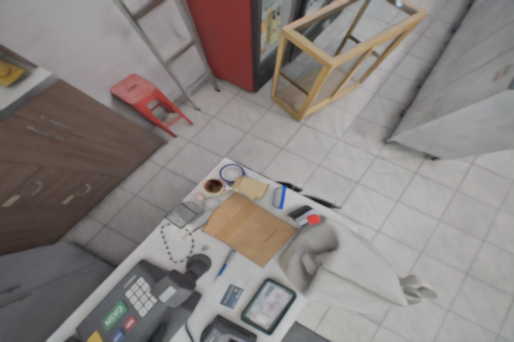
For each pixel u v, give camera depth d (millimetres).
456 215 1413
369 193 1449
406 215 1410
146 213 1399
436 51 1789
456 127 1081
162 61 1041
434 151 1378
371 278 279
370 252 328
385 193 1449
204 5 1000
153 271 467
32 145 755
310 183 1464
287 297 478
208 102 1634
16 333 701
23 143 726
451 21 1883
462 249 1354
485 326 1237
